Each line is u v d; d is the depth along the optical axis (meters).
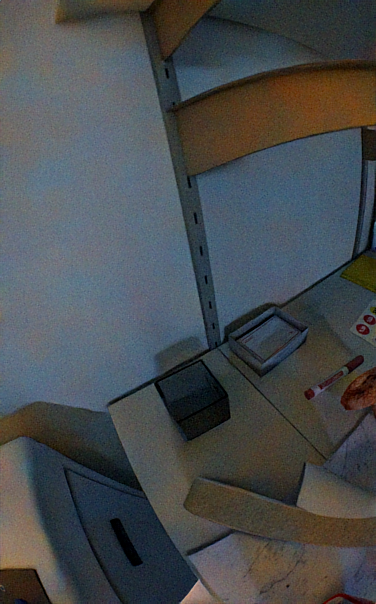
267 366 0.381
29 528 0.140
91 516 0.248
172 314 0.381
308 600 0.096
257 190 0.338
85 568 0.136
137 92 0.183
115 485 0.425
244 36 0.168
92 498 0.294
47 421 0.353
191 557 0.185
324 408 0.320
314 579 0.122
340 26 0.087
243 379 0.396
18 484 0.185
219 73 0.203
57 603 0.065
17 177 0.174
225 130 0.167
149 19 0.111
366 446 0.248
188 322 0.408
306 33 0.141
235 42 0.174
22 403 0.308
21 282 0.233
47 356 0.298
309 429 0.301
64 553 0.134
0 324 0.239
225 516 0.182
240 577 0.152
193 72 0.191
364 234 0.617
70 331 0.301
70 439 0.407
